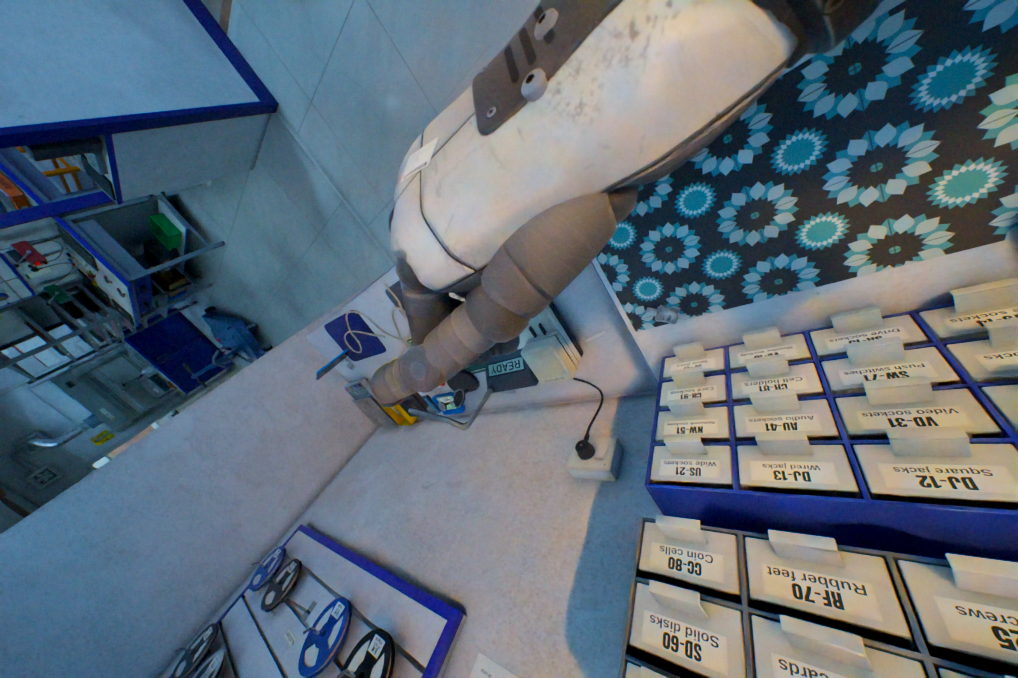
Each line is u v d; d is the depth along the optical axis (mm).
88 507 1010
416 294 106
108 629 981
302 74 1592
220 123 1660
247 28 1585
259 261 2933
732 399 466
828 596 264
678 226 486
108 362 4874
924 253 383
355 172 1801
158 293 3655
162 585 1075
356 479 1351
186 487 1169
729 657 269
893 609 241
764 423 405
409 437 1378
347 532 1061
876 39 314
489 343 104
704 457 415
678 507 424
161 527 1105
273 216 2416
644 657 321
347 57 1436
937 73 310
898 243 389
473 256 89
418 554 791
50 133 1160
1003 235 348
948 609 228
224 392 1309
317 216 2178
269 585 970
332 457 1527
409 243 92
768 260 458
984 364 325
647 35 58
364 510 1110
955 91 311
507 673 484
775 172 402
